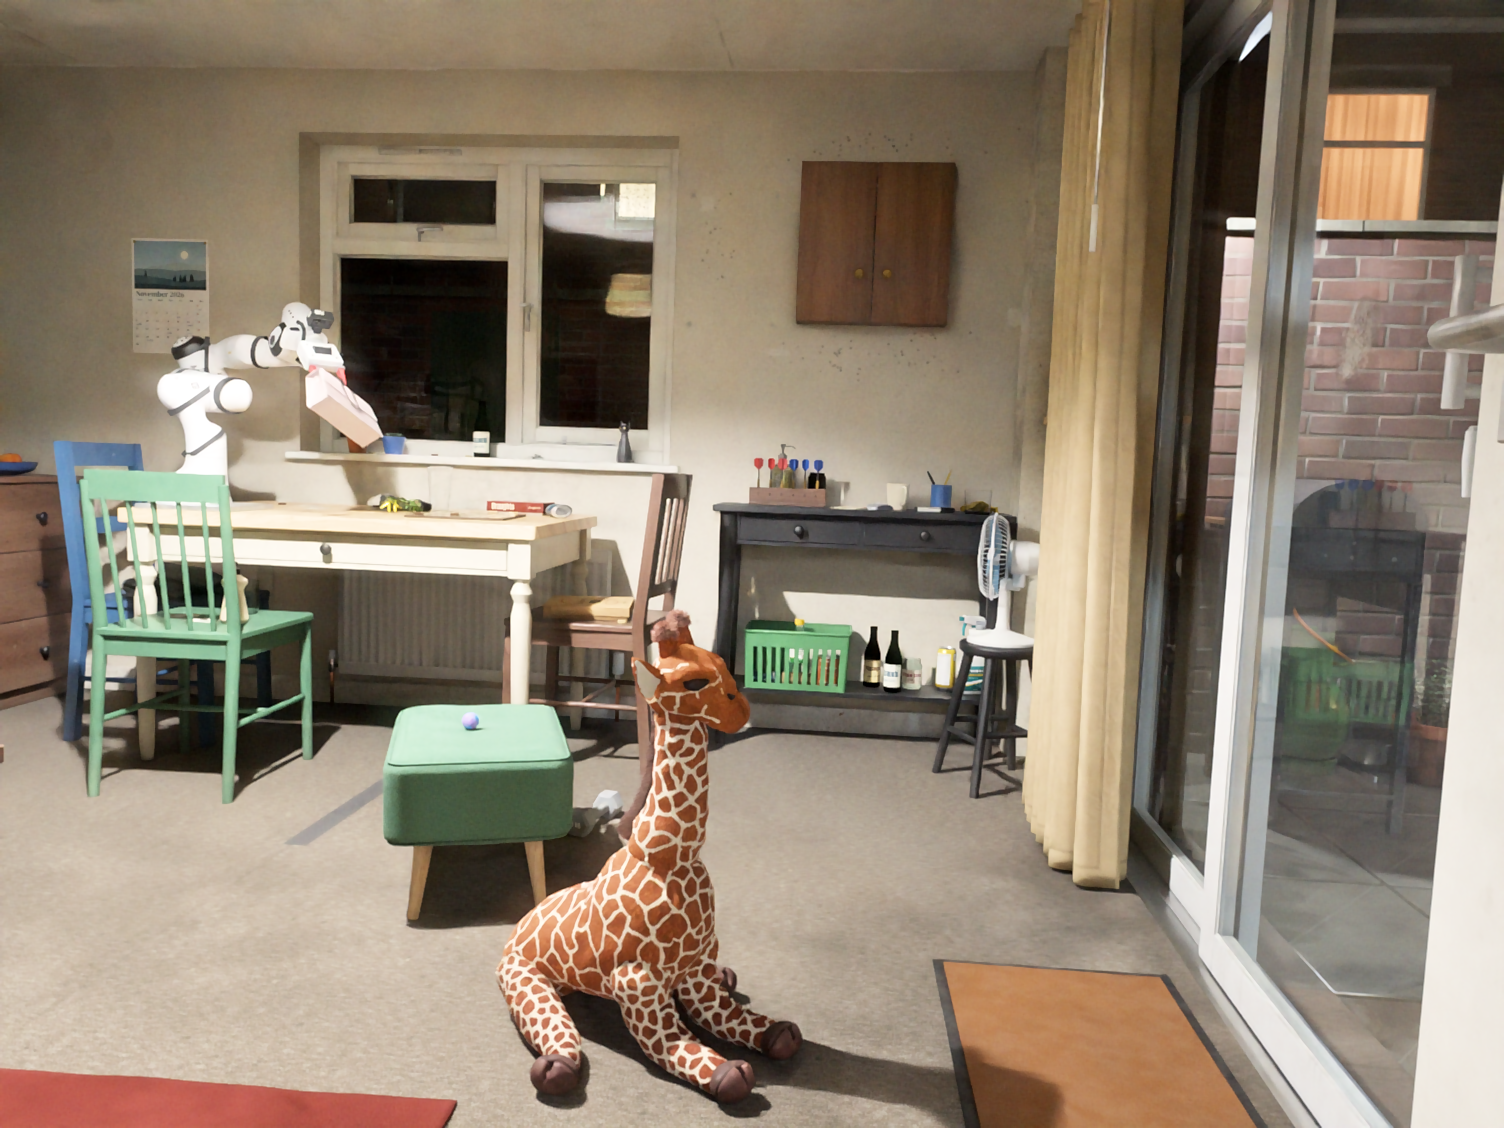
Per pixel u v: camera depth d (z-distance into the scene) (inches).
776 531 142.73
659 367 159.88
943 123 146.59
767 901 93.43
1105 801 97.71
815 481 148.23
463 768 85.07
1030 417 141.22
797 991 77.59
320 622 161.16
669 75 149.46
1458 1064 26.53
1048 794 105.57
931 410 150.04
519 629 122.17
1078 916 92.76
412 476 157.88
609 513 155.59
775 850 105.92
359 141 158.47
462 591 154.76
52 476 154.79
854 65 145.80
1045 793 108.98
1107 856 98.06
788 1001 76.09
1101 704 97.01
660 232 158.15
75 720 135.29
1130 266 93.68
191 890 91.41
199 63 154.76
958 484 150.57
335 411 121.29
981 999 76.80
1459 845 26.92
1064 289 110.83
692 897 67.93
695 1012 70.49
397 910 88.85
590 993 70.68
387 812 84.26
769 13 130.15
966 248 147.72
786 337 151.05
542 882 89.82
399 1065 66.42
